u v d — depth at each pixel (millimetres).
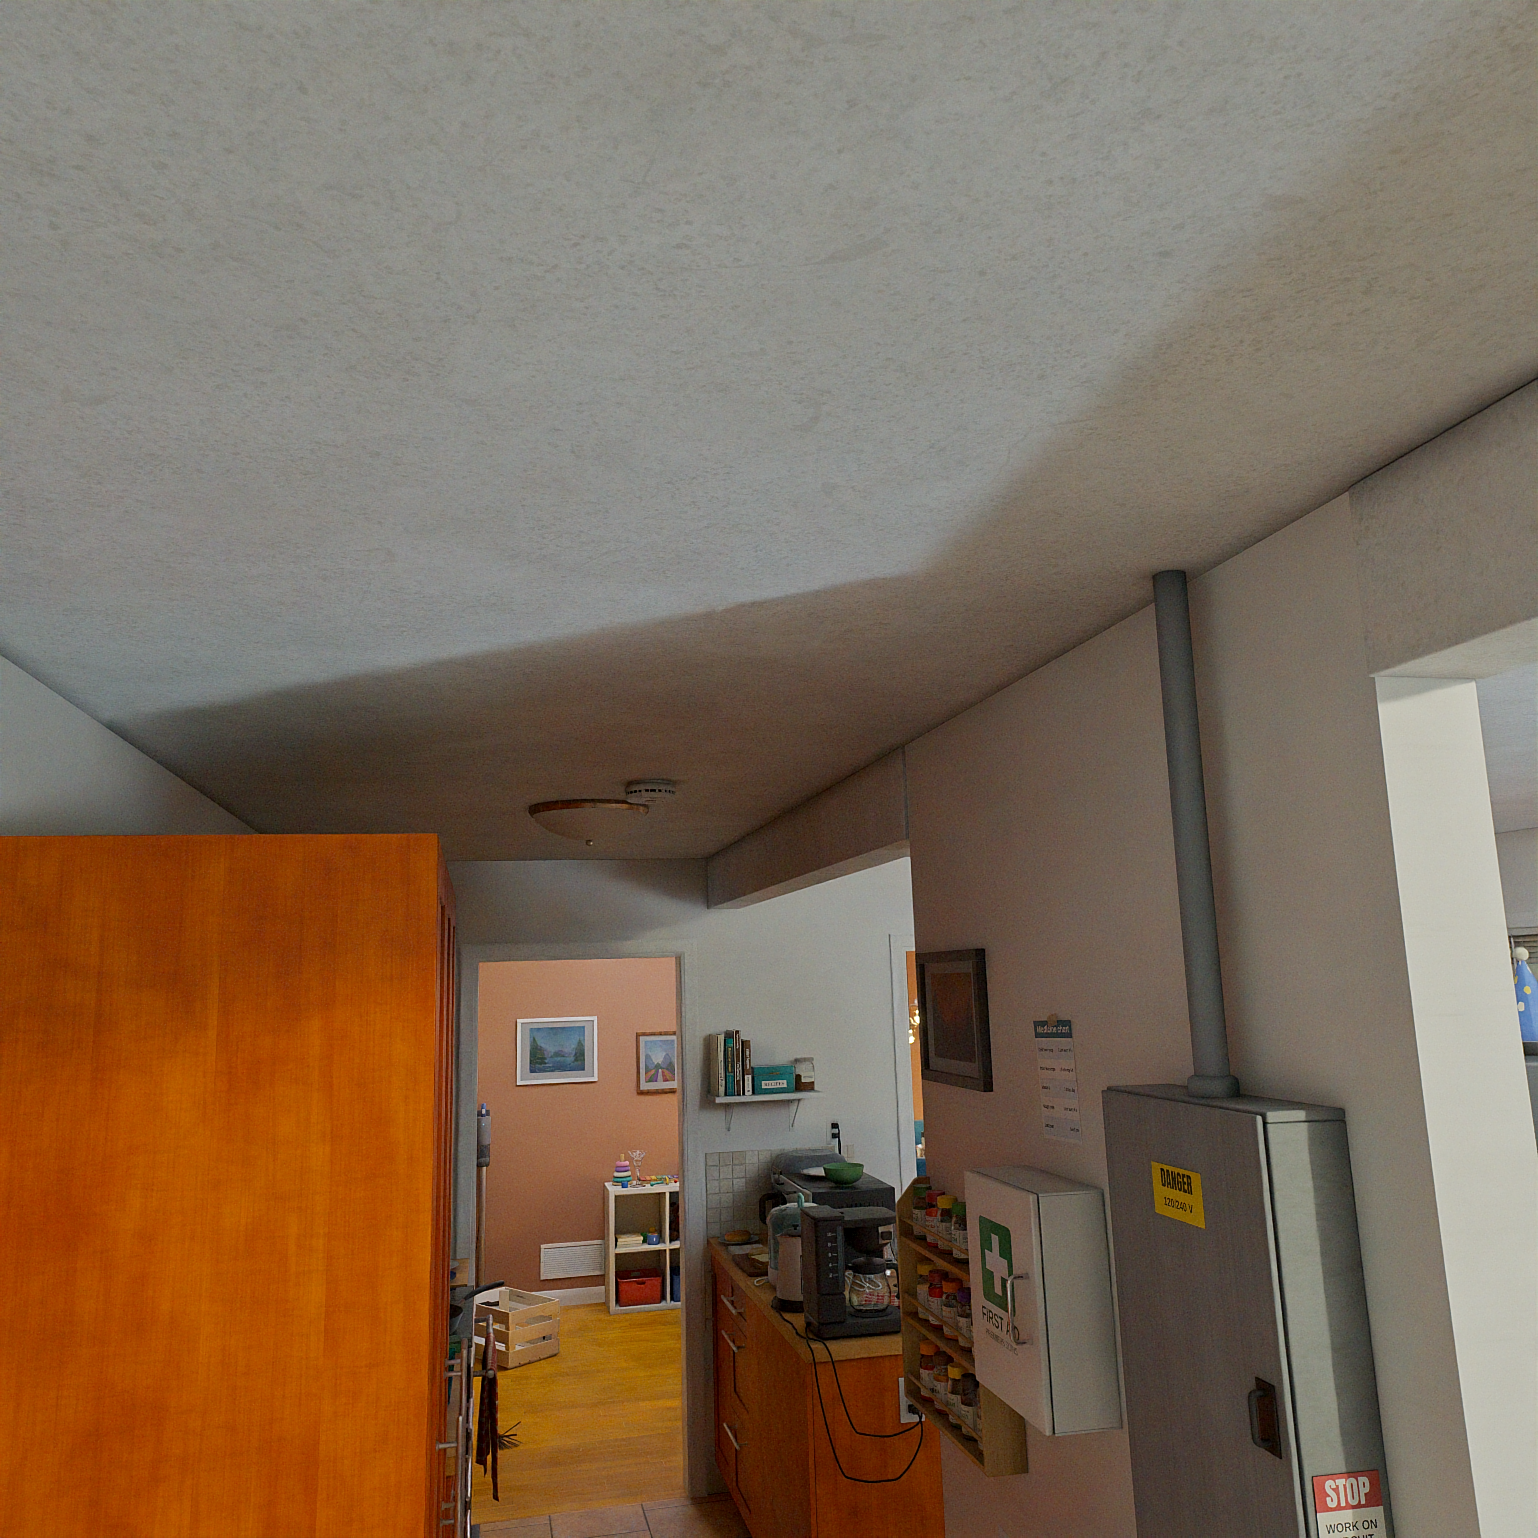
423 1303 1665
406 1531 1619
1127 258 918
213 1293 1615
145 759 2658
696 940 5185
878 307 972
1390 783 1321
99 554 1463
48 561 1483
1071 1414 1840
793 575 1605
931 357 1053
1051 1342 1851
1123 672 1857
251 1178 1645
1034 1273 1866
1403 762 1329
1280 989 1491
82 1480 1554
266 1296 1627
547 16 677
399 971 1725
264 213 838
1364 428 1224
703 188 822
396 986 1721
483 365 1044
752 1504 4151
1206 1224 1454
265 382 1065
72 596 1612
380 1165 1680
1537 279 972
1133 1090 1638
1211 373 1099
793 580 1625
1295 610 1468
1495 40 722
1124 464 1288
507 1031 7960
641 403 1119
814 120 762
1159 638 1633
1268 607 1518
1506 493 1161
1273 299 983
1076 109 761
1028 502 1382
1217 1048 1534
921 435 1203
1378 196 859
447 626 1786
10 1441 1544
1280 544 1497
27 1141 1598
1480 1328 1241
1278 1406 1327
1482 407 1189
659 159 793
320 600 1653
